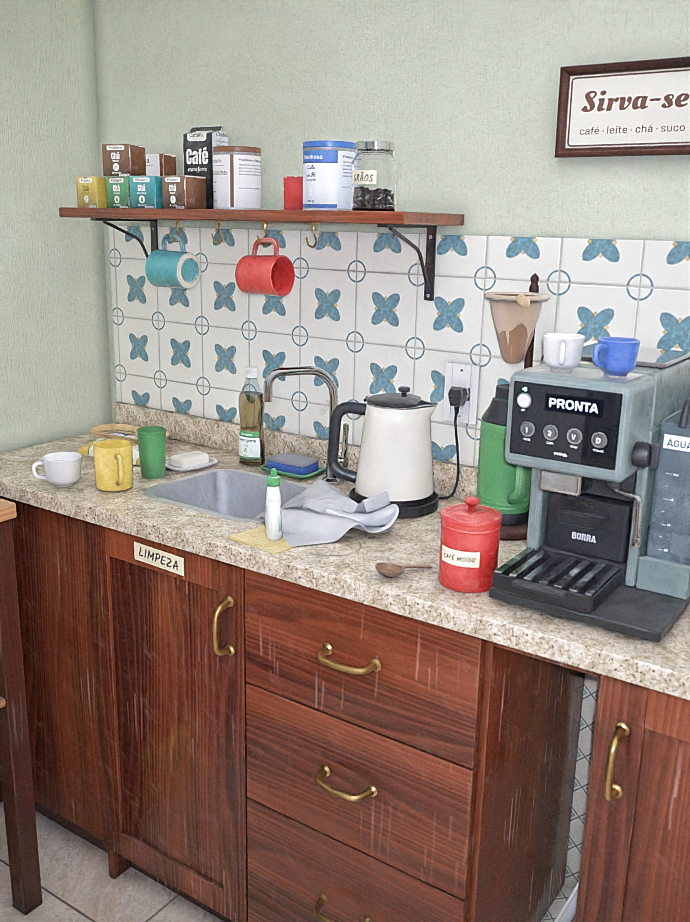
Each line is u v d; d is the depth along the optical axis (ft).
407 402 5.550
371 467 5.631
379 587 4.544
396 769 4.750
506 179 5.480
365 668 4.614
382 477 5.597
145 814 6.149
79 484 6.186
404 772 4.723
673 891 4.009
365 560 4.901
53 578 6.263
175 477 6.405
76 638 6.254
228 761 5.505
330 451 5.823
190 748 5.729
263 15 6.232
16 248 6.910
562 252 5.345
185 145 6.442
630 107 4.931
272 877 5.493
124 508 5.694
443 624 4.353
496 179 5.516
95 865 6.739
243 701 5.318
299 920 5.432
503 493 5.303
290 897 5.436
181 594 5.477
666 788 3.927
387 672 4.650
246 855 5.602
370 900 5.057
